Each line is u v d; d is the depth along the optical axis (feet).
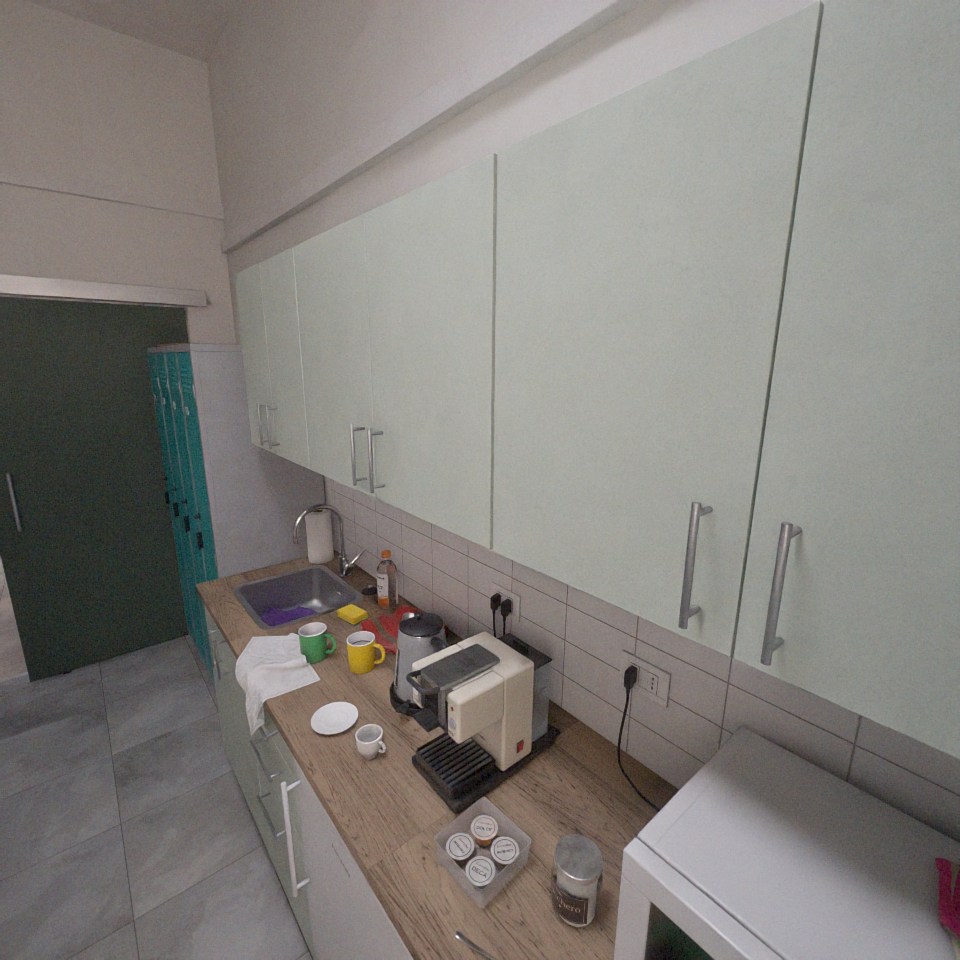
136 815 6.507
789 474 1.670
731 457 1.810
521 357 2.558
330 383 4.435
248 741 5.601
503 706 3.353
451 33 4.160
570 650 4.091
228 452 6.722
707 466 1.884
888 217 1.383
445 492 3.275
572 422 2.360
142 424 9.506
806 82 1.482
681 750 3.404
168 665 9.687
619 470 2.194
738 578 1.855
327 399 4.537
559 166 2.207
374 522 6.560
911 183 1.337
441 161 4.497
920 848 2.136
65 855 5.979
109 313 8.890
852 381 1.500
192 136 9.363
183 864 5.882
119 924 5.255
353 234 3.725
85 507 9.172
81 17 8.081
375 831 3.145
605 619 3.756
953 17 1.236
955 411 1.335
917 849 2.132
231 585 6.540
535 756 3.697
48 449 8.690
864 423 1.492
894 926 1.840
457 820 3.224
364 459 4.129
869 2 1.350
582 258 2.183
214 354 6.402
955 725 1.430
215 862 5.908
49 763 7.331
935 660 1.444
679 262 1.854
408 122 4.576
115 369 9.089
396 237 3.286
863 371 1.476
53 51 8.000
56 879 5.703
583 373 2.269
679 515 2.003
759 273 1.653
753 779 2.484
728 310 1.745
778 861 2.077
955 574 1.383
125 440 9.379
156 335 9.395
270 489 7.174
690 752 3.351
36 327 8.310
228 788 6.926
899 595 1.487
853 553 1.562
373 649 4.743
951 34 1.242
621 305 2.068
